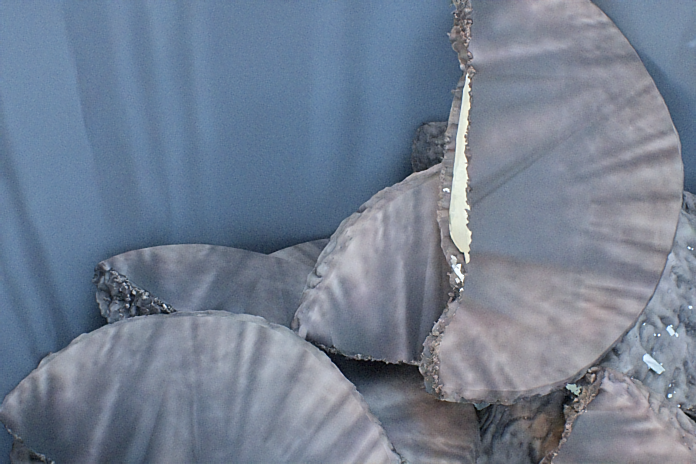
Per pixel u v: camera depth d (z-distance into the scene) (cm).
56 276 30.5
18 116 26.2
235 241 35.2
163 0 27.4
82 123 28.1
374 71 32.2
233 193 33.6
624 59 29.2
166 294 30.7
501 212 28.2
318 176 34.7
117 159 29.8
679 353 31.0
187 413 28.4
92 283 32.0
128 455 28.4
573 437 28.0
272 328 28.6
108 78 27.8
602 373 27.6
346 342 29.4
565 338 28.2
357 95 32.7
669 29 31.1
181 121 30.5
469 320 27.8
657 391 30.6
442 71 32.6
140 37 27.7
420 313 30.0
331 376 28.3
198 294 31.1
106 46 27.1
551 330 28.2
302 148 33.5
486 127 28.3
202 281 31.5
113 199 30.6
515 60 28.6
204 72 29.8
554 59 28.8
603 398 27.5
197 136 31.2
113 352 28.8
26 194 27.8
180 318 28.8
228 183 33.2
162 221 32.6
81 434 28.5
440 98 33.4
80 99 27.6
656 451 27.8
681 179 29.2
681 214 31.3
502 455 32.8
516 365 27.9
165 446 28.4
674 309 30.9
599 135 28.9
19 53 25.2
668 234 29.0
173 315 28.9
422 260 30.0
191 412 28.4
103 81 27.8
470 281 27.9
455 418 30.5
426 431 29.8
